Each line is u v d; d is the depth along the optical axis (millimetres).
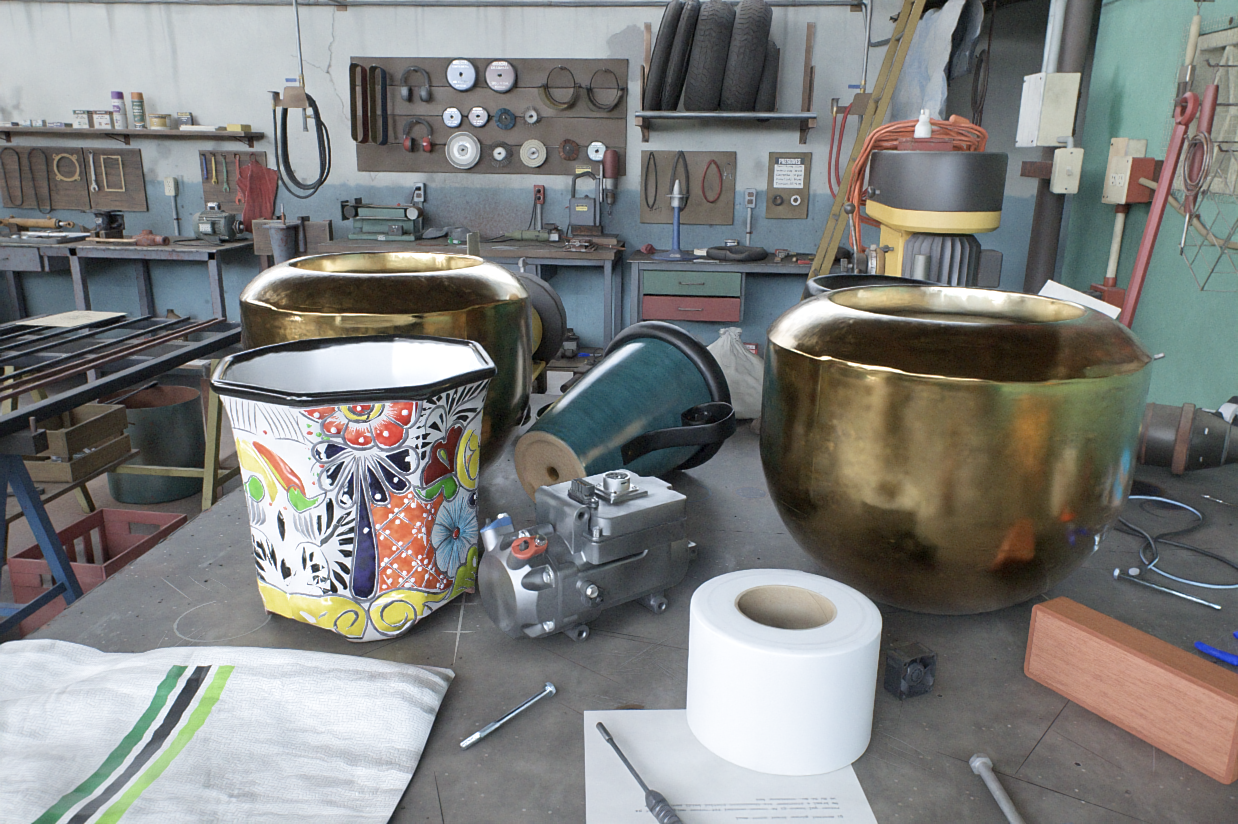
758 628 743
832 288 1431
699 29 4610
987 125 5118
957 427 839
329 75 5392
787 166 5256
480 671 878
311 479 857
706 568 1099
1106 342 870
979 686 866
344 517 874
